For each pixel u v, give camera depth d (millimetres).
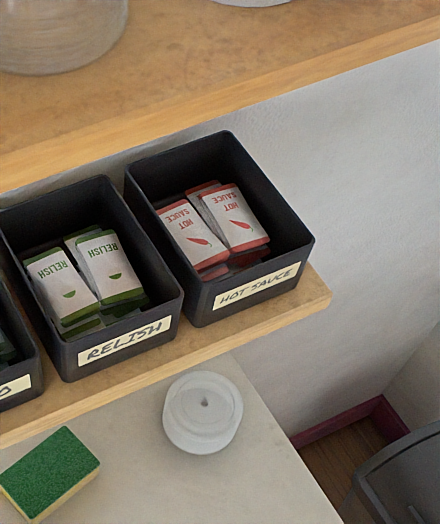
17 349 660
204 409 996
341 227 1037
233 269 699
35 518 892
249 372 1356
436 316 1608
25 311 677
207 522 923
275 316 686
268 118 754
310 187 907
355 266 1174
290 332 1283
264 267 631
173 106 383
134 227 653
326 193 937
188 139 723
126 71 390
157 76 389
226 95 395
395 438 1965
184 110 389
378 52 424
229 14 413
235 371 1025
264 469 957
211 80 388
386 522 1489
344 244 1088
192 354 666
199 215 723
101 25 407
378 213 1054
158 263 634
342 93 777
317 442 1998
